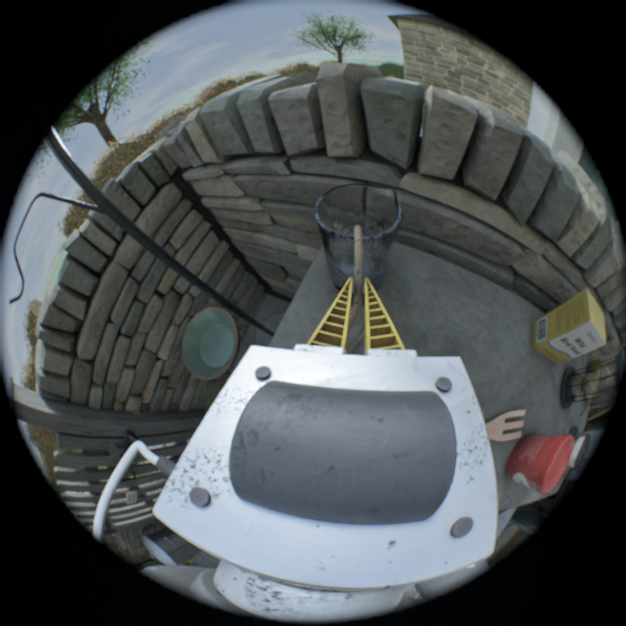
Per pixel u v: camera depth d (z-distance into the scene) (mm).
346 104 165
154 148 324
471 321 267
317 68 3726
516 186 138
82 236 249
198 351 533
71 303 253
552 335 156
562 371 159
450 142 151
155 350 618
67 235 1180
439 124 137
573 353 114
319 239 525
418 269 319
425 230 314
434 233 308
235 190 460
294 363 71
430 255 325
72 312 257
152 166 349
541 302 246
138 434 475
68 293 234
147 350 582
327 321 127
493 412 201
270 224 572
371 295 156
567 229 94
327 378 63
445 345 265
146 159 316
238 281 979
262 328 828
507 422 183
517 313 245
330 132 219
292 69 3168
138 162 303
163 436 618
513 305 253
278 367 70
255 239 681
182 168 429
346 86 138
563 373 155
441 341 268
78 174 82
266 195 428
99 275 358
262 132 260
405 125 175
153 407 620
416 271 319
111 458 310
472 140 143
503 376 217
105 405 381
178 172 462
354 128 211
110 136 1722
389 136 206
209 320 551
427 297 298
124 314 448
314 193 365
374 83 129
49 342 168
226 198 512
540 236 163
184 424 752
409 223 320
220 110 216
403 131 185
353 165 274
